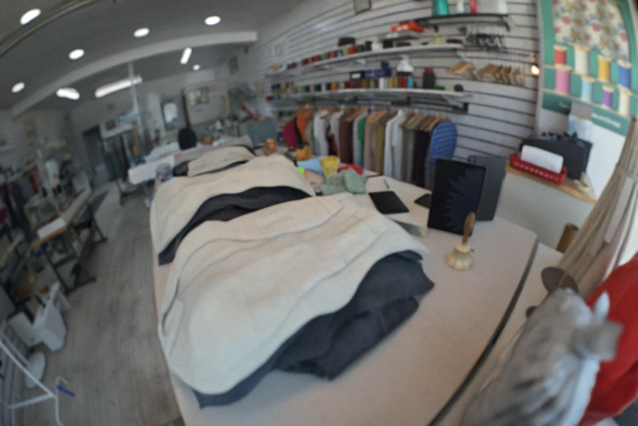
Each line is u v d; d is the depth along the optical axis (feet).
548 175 2.325
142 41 7.782
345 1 6.742
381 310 1.472
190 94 18.106
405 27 5.207
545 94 3.419
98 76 9.274
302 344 1.169
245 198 2.671
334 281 1.328
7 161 3.872
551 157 2.398
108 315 4.454
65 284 4.734
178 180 2.683
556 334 0.587
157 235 2.317
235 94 17.598
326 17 7.808
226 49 15.389
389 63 6.807
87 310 4.437
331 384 1.211
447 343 1.365
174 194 2.524
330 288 1.300
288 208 2.018
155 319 4.597
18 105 3.776
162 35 8.208
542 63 3.131
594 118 2.640
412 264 1.908
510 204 3.036
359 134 7.031
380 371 1.262
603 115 2.417
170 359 1.037
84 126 14.762
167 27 7.482
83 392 2.357
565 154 2.413
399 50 5.742
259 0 7.578
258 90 14.790
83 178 13.006
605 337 0.338
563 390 0.392
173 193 2.545
